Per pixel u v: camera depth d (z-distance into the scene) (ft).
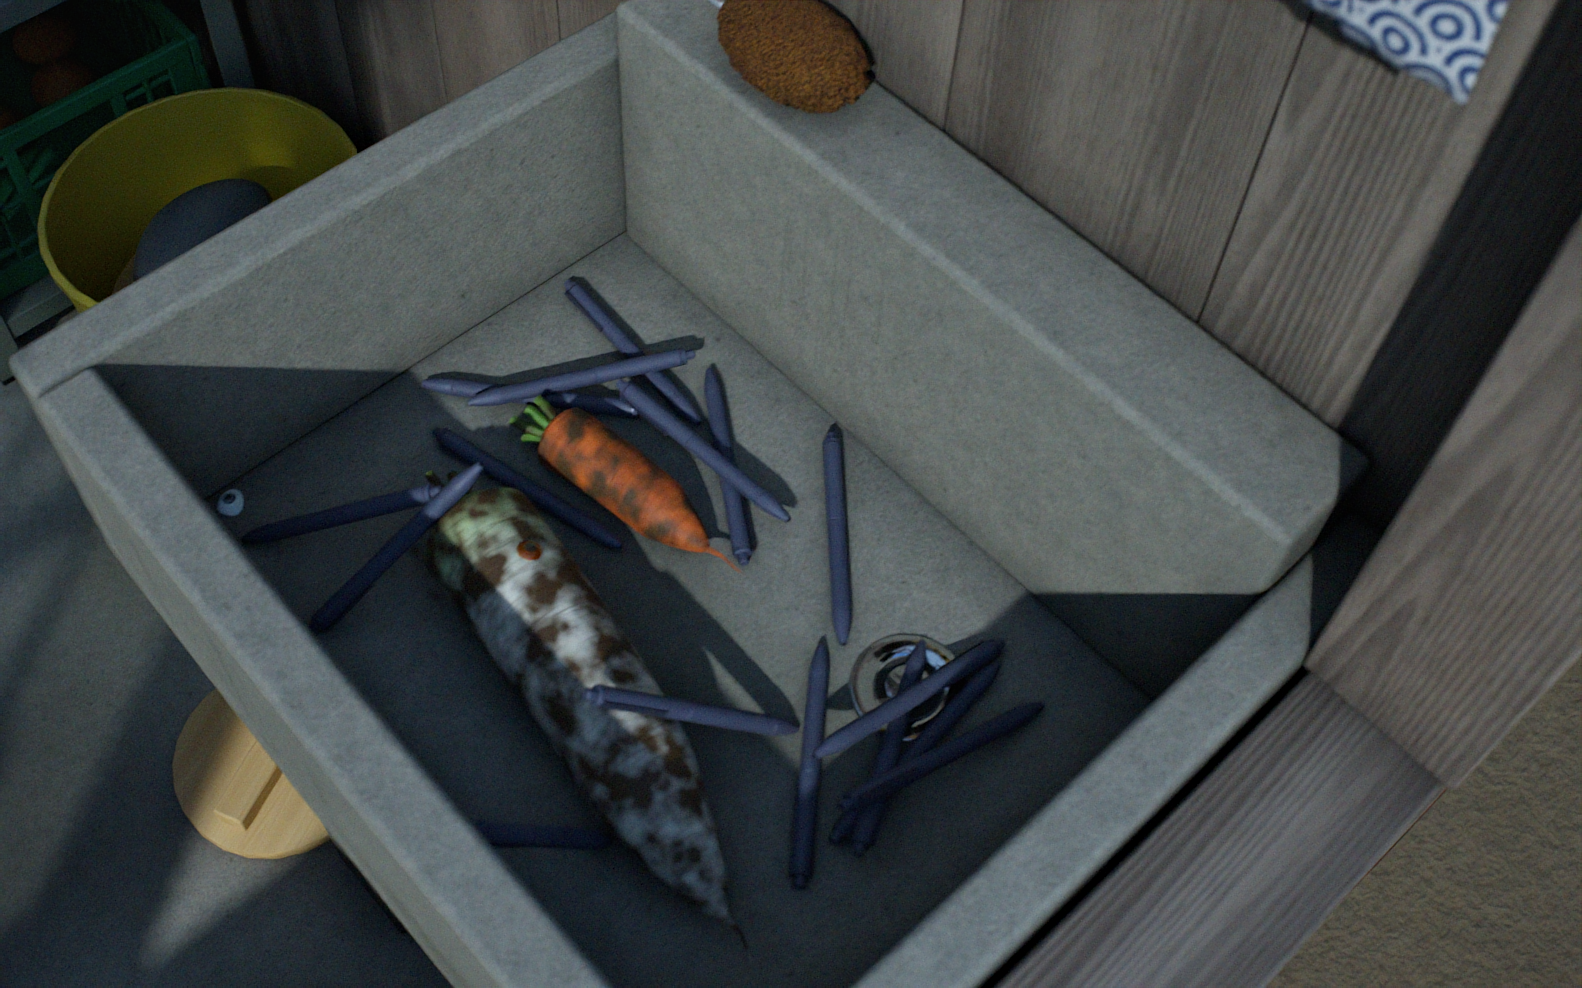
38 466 5.524
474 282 3.318
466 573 2.859
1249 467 2.493
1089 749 2.925
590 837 2.681
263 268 2.852
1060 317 2.651
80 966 4.539
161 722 4.994
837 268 2.975
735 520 3.137
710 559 3.126
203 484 3.109
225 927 4.630
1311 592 2.520
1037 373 2.675
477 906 2.181
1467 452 1.968
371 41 4.779
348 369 3.206
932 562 3.142
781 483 3.233
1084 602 2.964
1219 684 2.421
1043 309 2.659
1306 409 2.566
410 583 3.069
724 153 3.053
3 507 5.422
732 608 3.066
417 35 4.492
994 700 2.976
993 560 3.149
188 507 2.529
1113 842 2.276
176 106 5.224
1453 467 2.001
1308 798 2.353
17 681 5.050
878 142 2.867
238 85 5.622
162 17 5.545
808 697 2.935
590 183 3.382
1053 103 2.654
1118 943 2.219
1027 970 2.193
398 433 3.267
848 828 2.786
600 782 2.669
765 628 3.044
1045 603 3.075
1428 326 2.297
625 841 2.674
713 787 2.856
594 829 2.721
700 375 3.380
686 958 2.677
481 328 3.430
